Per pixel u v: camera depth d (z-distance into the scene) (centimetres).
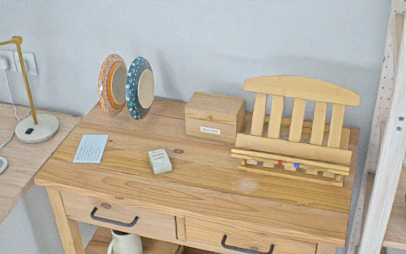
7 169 160.4
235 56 154.9
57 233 179.1
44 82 182.9
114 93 152.6
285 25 144.8
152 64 165.2
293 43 147.1
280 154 136.0
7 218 148.9
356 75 146.6
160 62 163.9
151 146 148.8
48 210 171.3
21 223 156.4
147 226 137.4
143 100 152.1
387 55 135.4
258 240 128.1
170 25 155.5
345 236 118.8
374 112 146.0
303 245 124.6
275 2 141.9
